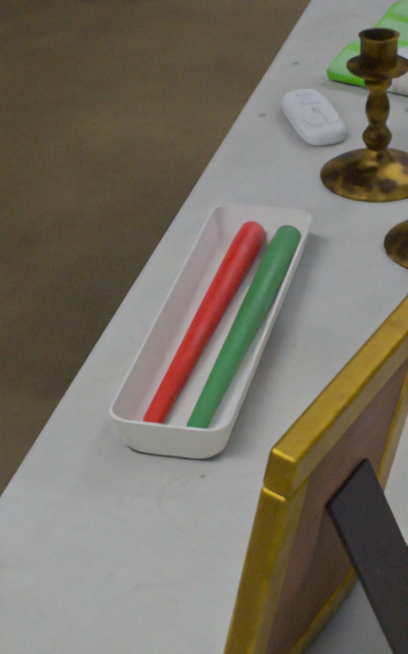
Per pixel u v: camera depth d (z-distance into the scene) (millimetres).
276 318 1098
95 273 2629
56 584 876
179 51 3408
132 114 3148
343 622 841
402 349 717
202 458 967
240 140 1336
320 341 1071
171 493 940
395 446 798
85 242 2719
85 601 863
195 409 986
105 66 3356
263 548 673
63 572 884
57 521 922
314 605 797
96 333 2473
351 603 853
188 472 956
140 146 3025
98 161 2979
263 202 1242
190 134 3060
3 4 3688
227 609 853
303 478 657
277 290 1111
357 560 729
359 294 1120
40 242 2726
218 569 881
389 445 784
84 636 841
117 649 831
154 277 1152
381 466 792
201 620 847
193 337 1048
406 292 1119
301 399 1015
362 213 1220
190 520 918
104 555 895
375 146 1244
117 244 2708
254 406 1011
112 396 1027
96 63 3372
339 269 1150
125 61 3374
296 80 1436
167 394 1000
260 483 944
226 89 3230
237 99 3187
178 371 1019
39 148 3036
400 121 1354
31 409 2308
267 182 1270
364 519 737
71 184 2904
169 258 1174
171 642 834
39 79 3313
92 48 3442
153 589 869
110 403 1020
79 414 1011
